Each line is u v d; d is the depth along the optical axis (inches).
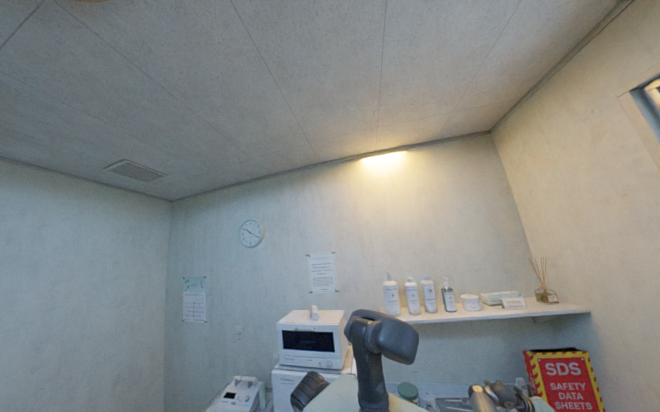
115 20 16.87
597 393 26.35
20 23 15.67
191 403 52.30
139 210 58.63
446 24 20.74
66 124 28.23
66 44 17.98
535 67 26.98
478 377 35.76
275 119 35.19
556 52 24.58
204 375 52.89
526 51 24.35
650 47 17.51
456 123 40.77
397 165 49.30
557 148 29.09
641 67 18.40
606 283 24.61
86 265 43.84
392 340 12.32
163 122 31.52
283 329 35.27
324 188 53.69
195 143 38.81
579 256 27.94
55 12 15.44
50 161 36.83
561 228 30.38
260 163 51.53
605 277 24.66
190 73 23.71
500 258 38.88
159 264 62.68
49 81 21.30
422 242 44.15
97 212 47.58
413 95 31.97
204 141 38.63
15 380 30.85
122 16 16.67
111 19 16.73
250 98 29.45
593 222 25.45
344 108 34.18
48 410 33.77
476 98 33.28
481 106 35.52
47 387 34.28
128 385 47.54
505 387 21.82
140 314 54.10
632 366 22.36
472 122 40.66
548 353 29.19
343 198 51.63
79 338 40.30
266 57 23.16
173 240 66.67
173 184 56.93
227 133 37.24
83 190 45.16
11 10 14.72
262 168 54.59
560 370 28.26
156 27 18.07
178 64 22.26
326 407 13.83
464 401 33.48
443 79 28.79
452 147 46.21
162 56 20.99
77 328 40.30
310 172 55.88
